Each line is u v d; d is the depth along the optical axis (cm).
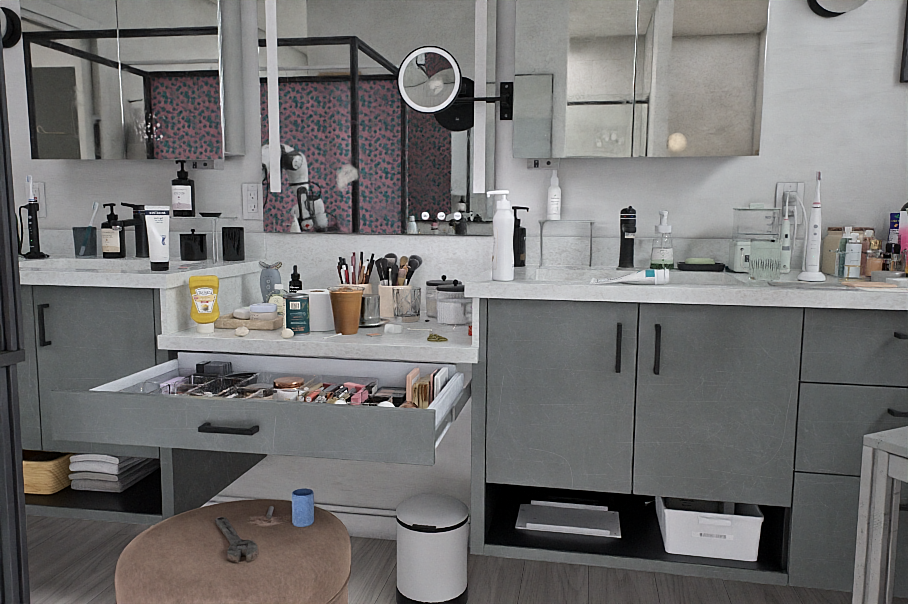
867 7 195.7
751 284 165.2
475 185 217.5
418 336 183.1
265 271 216.2
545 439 169.2
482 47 212.4
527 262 219.2
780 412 158.8
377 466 237.5
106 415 142.2
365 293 219.7
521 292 164.1
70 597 203.8
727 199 207.8
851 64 198.0
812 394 157.1
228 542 138.0
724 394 160.5
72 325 188.7
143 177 240.6
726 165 206.7
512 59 214.2
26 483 203.9
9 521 135.6
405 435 131.3
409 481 236.0
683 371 161.5
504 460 171.6
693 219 210.1
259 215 234.1
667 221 211.5
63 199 246.9
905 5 194.1
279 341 176.5
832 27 197.8
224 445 138.3
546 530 182.0
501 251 167.7
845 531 159.3
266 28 223.7
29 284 187.5
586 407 166.5
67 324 189.0
